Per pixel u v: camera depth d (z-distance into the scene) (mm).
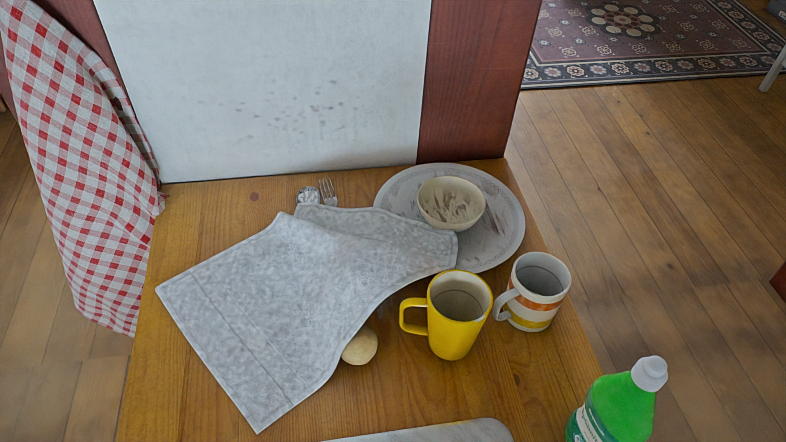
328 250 837
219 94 876
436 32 857
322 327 772
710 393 1727
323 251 847
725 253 2128
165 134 915
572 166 2440
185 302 814
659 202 2306
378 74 896
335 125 958
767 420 1674
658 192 2348
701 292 1995
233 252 882
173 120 897
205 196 971
